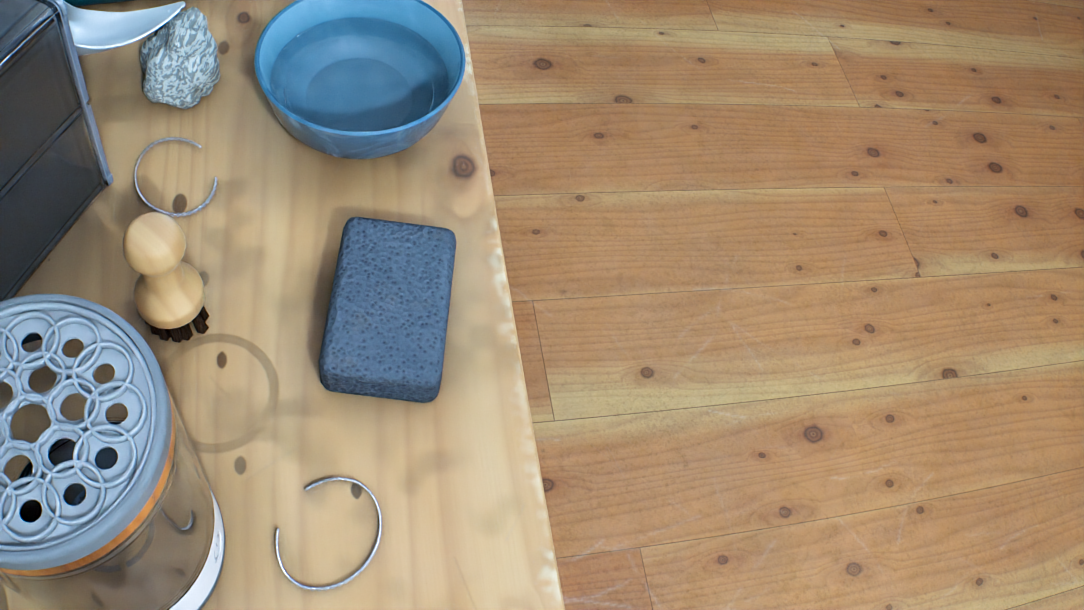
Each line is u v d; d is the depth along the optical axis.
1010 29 2.035
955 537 1.320
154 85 0.532
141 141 0.542
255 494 0.446
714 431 1.344
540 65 1.663
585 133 1.596
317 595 0.426
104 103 0.552
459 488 0.468
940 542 1.311
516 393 0.502
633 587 1.202
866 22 1.919
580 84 1.655
